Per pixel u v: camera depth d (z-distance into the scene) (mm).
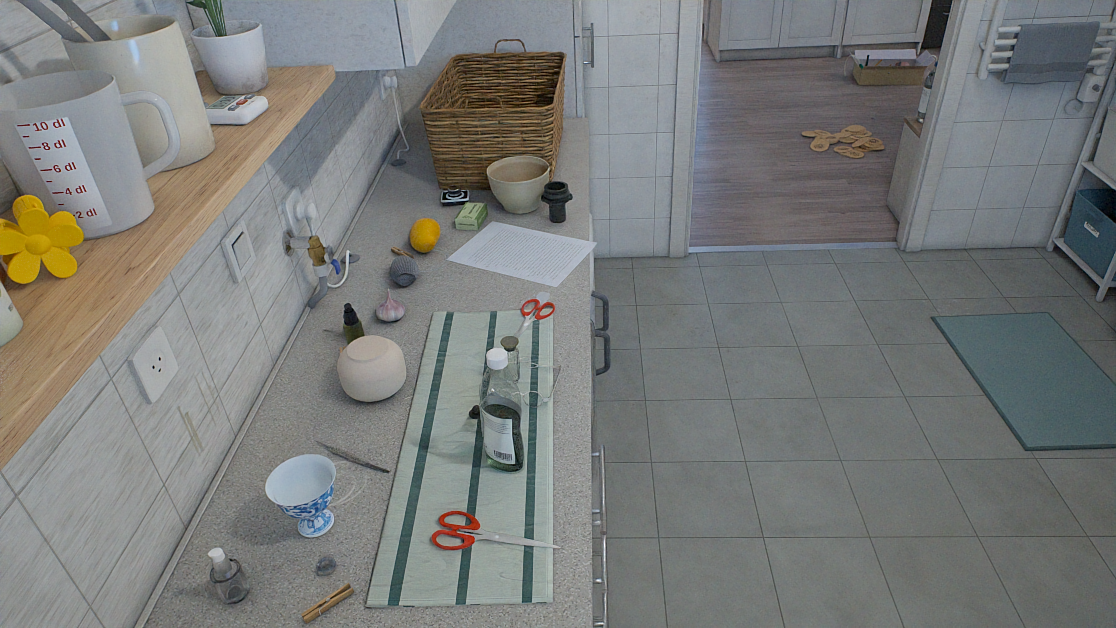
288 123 1019
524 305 1599
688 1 2848
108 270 696
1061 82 2984
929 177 3217
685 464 2429
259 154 929
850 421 2552
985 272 3254
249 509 1186
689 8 2862
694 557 2137
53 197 715
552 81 2369
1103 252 3021
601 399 2706
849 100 5031
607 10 2890
